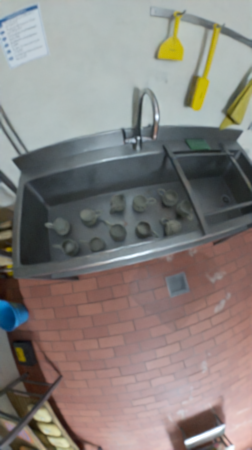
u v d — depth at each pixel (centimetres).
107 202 96.8
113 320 117.9
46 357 99.1
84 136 64.8
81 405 78.1
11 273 124.3
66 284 128.5
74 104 48.7
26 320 112.2
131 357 104.4
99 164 72.7
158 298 125.5
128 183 93.9
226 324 113.0
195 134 76.1
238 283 128.1
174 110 60.9
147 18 19.6
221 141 81.4
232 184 98.4
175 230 81.2
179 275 138.9
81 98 47.1
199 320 116.6
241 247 142.5
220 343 105.7
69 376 92.9
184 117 65.5
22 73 28.5
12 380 66.7
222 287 127.5
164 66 39.0
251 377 81.7
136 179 91.9
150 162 79.9
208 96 53.1
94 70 37.2
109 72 39.3
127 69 39.2
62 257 83.4
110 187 93.4
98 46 28.5
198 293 126.4
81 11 14.3
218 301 122.6
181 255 140.1
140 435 58.5
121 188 97.3
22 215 62.2
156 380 93.9
